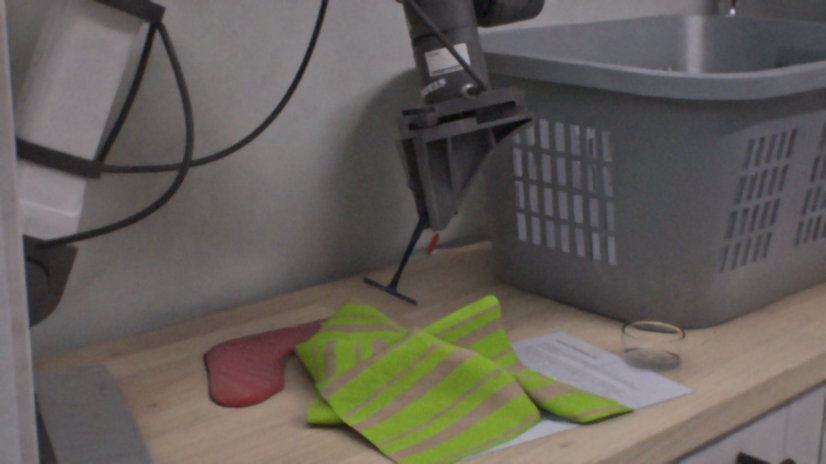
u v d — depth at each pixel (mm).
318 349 988
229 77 1151
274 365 1026
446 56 974
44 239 827
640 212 1100
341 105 1256
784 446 1111
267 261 1229
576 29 1393
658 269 1115
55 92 817
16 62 999
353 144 1279
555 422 934
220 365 1024
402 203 1348
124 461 825
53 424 880
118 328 1121
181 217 1145
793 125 1116
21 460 404
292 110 1212
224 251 1188
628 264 1130
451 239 1417
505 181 1213
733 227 1107
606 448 893
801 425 1126
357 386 922
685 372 1040
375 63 1277
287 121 1210
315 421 916
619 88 1045
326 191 1266
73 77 821
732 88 1008
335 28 1229
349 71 1254
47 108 816
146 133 1099
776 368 1052
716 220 1091
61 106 821
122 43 833
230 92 1155
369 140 1293
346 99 1259
